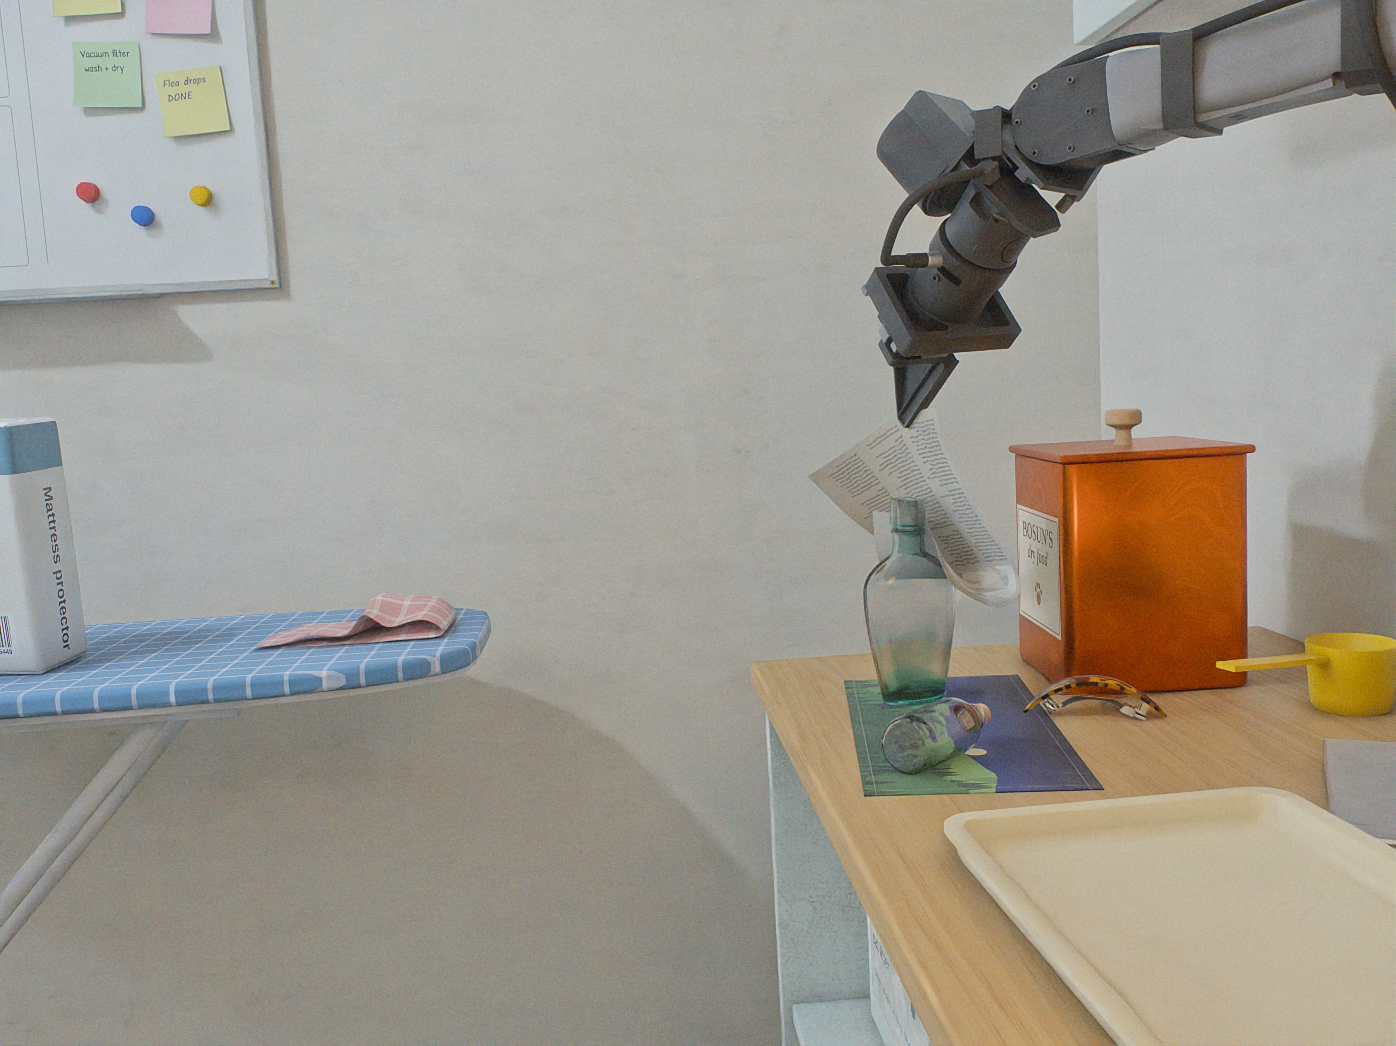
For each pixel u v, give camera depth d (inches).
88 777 62.35
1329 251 43.13
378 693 62.88
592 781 64.14
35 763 62.09
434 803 63.70
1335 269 42.85
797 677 44.80
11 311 59.66
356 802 63.41
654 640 63.55
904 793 31.88
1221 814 28.16
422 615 51.92
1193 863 26.25
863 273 62.23
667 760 64.28
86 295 57.32
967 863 26.60
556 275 61.21
